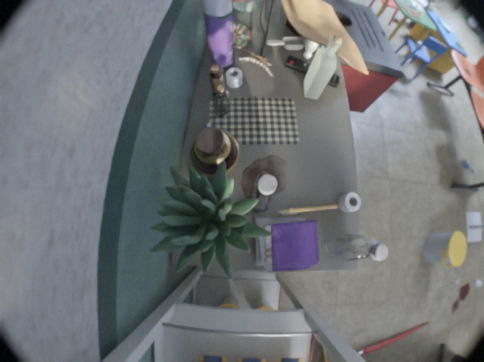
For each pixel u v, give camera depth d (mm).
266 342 331
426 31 1227
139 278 265
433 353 963
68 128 128
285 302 1103
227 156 357
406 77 1529
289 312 346
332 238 417
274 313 345
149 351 273
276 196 436
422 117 1428
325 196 438
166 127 344
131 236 246
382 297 1101
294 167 451
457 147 1379
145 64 234
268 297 659
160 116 312
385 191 1266
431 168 1318
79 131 141
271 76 507
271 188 282
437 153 1353
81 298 141
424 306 1072
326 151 462
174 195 265
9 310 66
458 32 1968
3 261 71
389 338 1027
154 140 301
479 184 1118
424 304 1075
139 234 269
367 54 742
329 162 456
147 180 289
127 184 232
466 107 1515
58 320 108
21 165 88
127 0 156
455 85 1582
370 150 1331
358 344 1028
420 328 1031
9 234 78
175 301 354
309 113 483
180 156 445
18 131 82
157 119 302
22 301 79
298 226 410
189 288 470
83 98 139
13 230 81
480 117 970
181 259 263
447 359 929
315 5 434
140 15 190
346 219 427
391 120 1400
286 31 554
